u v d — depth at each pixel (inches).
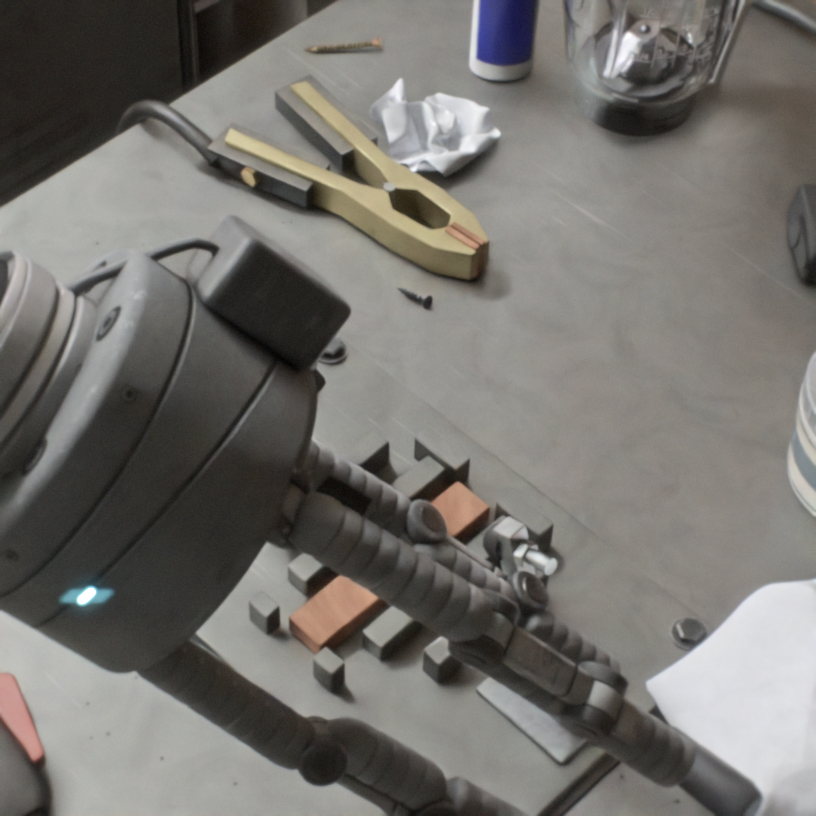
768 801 37.12
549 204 47.97
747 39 51.94
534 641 21.66
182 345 19.93
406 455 42.70
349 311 20.95
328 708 38.78
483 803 23.65
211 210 47.49
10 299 19.76
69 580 19.79
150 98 61.22
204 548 19.82
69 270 46.14
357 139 47.81
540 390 44.35
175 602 19.99
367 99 50.07
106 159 48.44
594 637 39.99
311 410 20.75
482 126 48.92
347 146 47.87
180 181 48.06
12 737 37.33
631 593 40.68
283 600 40.30
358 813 37.75
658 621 40.27
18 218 47.12
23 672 39.44
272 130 49.26
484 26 49.38
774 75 51.10
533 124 49.69
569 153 49.09
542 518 40.85
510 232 47.35
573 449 43.34
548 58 51.24
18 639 39.91
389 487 23.87
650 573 41.38
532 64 50.69
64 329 20.05
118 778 38.05
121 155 48.55
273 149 47.53
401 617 39.48
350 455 41.71
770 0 52.28
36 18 55.50
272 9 66.58
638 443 43.50
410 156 48.78
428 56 51.14
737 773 35.90
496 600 21.39
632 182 48.52
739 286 46.50
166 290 20.29
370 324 45.40
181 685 22.04
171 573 19.83
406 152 48.75
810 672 37.60
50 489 19.23
